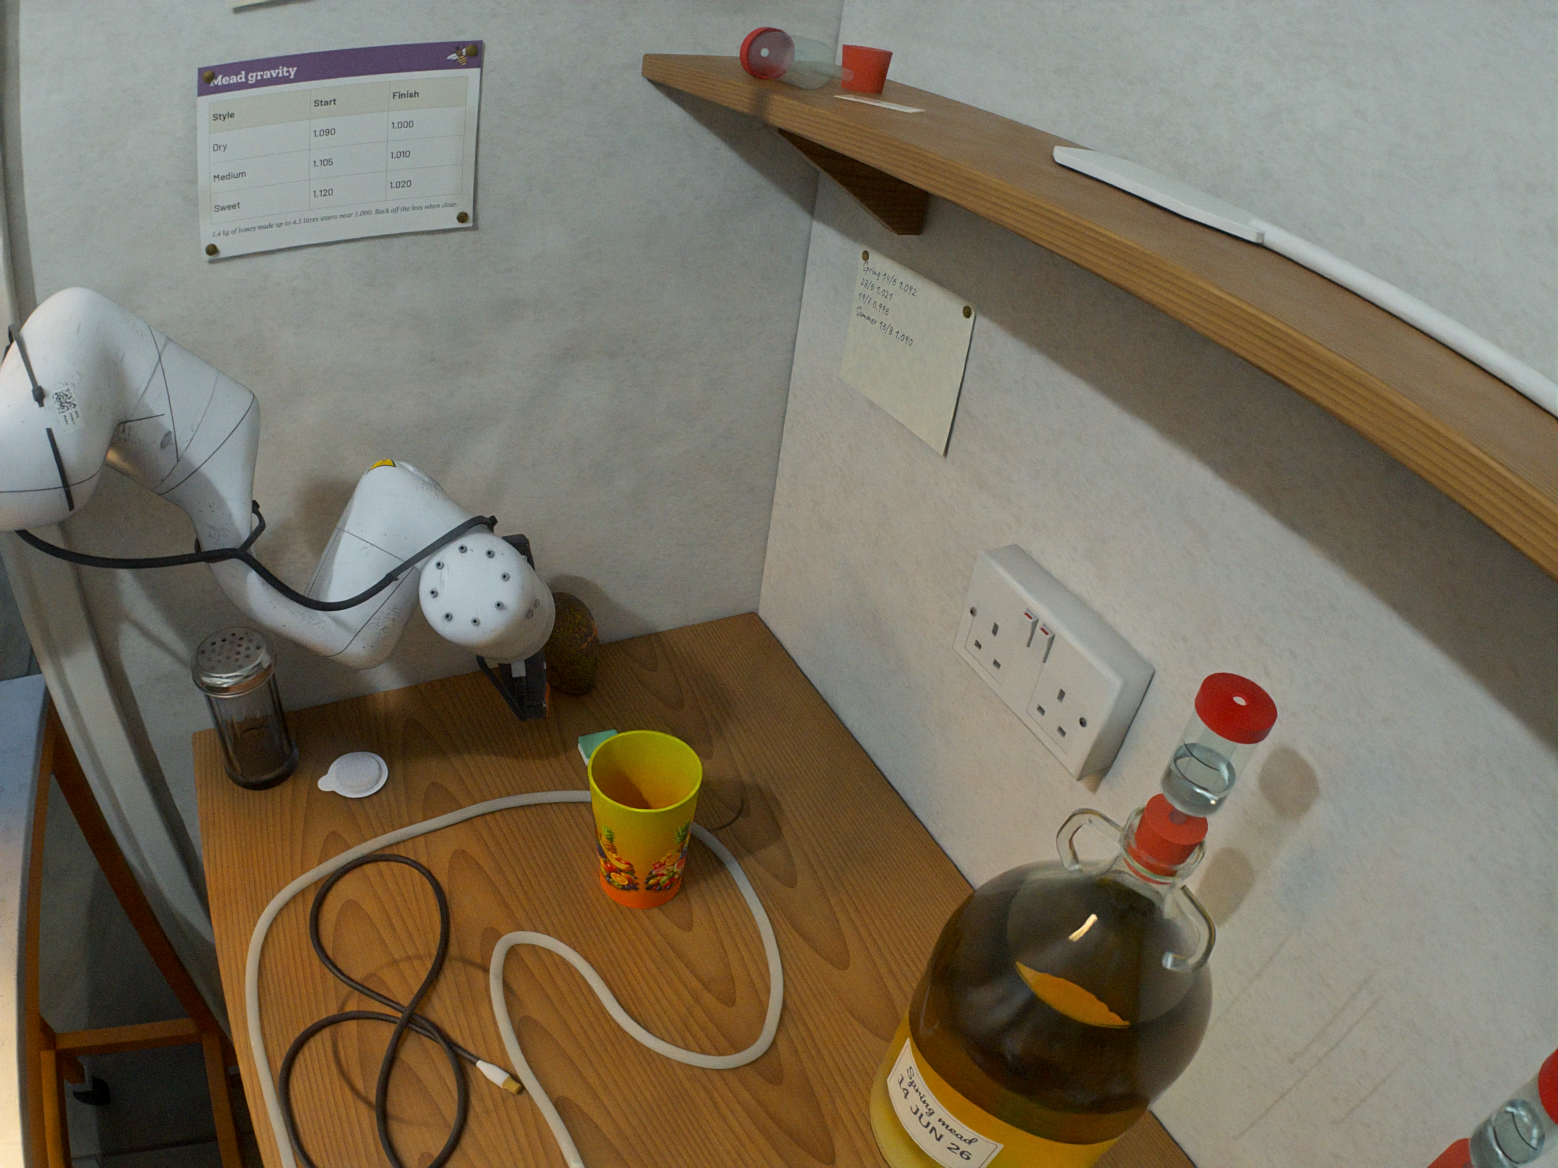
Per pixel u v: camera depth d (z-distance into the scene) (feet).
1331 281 1.194
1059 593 2.121
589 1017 2.187
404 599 2.067
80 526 2.180
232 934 2.167
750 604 3.545
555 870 2.528
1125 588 1.988
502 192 2.286
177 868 2.886
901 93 2.010
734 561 3.390
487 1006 2.164
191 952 3.143
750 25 2.297
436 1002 2.146
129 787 2.626
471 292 2.409
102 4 1.481
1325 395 0.910
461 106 2.091
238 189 1.933
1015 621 2.140
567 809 2.705
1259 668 1.704
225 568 1.779
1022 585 2.122
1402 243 1.248
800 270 2.838
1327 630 1.551
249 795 2.542
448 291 2.376
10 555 2.041
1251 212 1.496
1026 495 2.208
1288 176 1.404
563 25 2.084
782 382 3.050
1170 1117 2.061
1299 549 1.578
